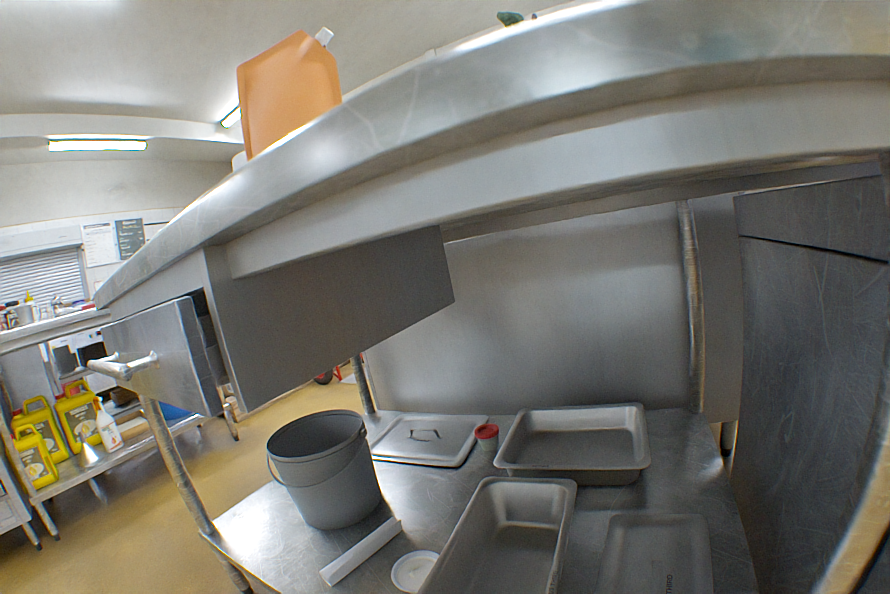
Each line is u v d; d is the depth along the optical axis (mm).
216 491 1191
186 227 263
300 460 607
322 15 2539
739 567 312
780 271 363
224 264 296
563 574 434
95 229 3337
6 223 2220
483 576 469
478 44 130
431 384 1187
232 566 647
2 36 871
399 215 207
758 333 464
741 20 79
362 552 533
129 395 1850
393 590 467
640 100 132
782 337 370
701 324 700
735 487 539
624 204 738
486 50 128
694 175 495
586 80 115
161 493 1165
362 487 675
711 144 125
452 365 1133
